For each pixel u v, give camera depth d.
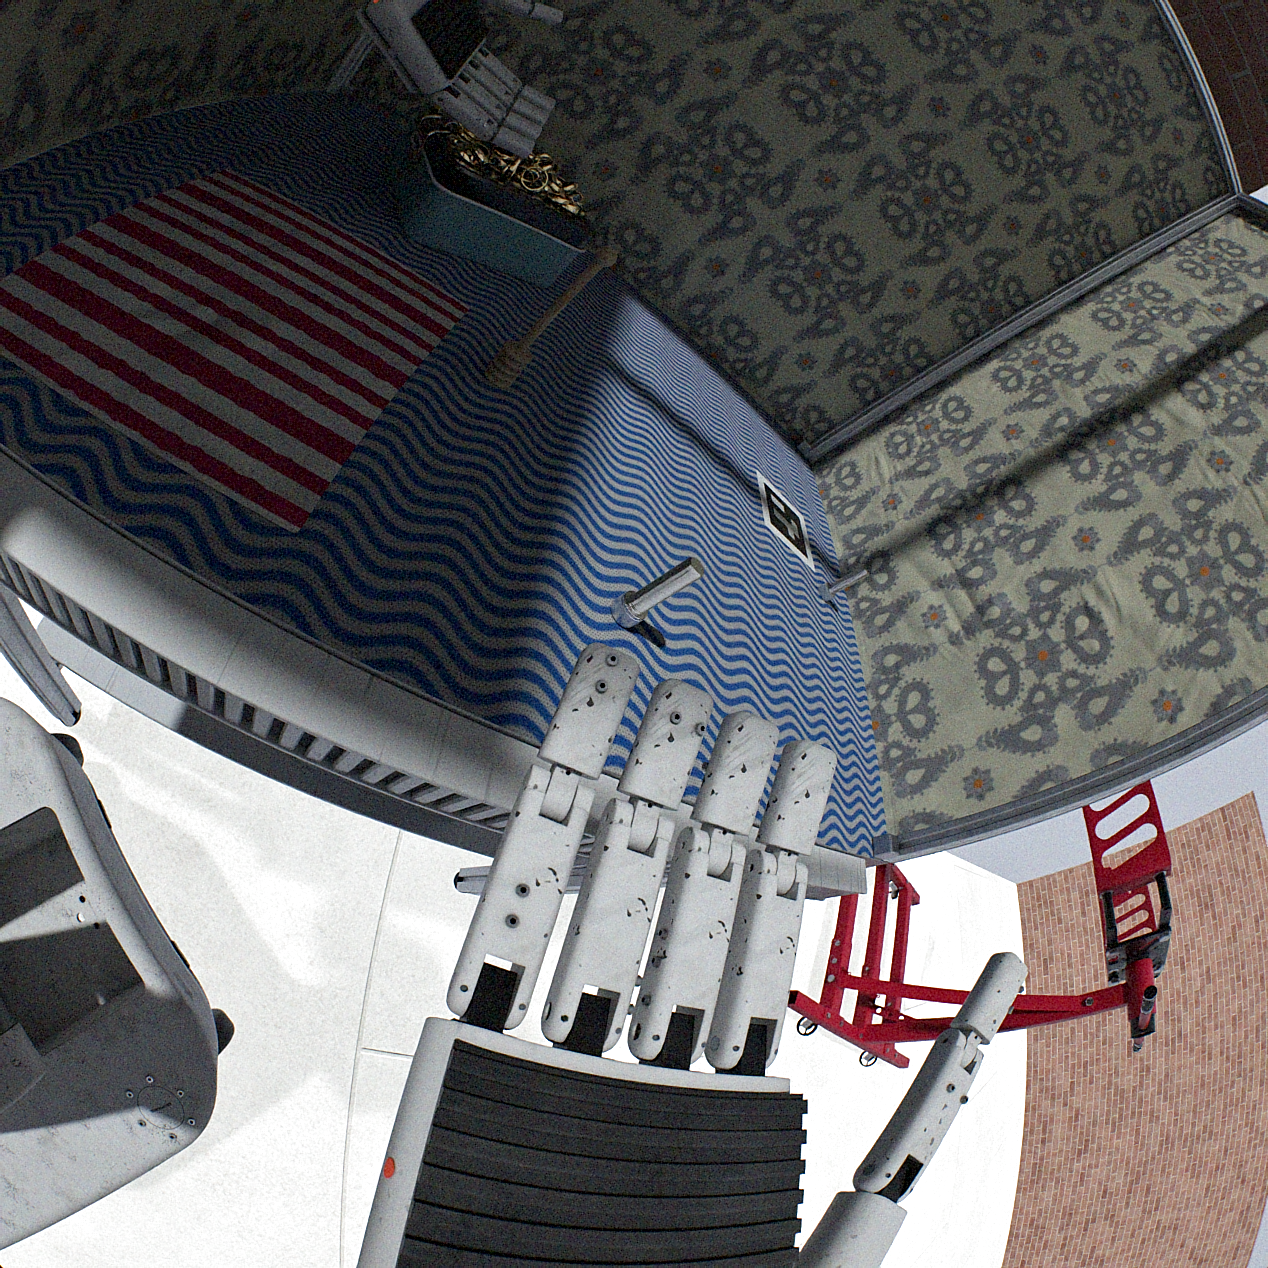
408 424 0.230
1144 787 0.913
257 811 0.690
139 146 0.126
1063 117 0.249
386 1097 0.585
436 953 0.796
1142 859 0.820
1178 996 2.274
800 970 1.450
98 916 0.318
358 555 0.186
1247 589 0.215
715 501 0.431
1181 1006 2.178
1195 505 0.272
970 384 0.548
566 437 0.318
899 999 1.575
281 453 0.173
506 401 0.291
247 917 0.598
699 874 0.106
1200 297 0.268
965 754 0.393
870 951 1.601
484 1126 0.053
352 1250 0.340
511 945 0.084
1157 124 0.179
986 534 0.462
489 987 0.079
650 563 0.324
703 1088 0.072
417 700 0.185
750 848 0.282
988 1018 0.099
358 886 0.760
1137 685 0.285
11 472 0.084
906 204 0.422
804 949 1.508
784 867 0.117
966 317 0.524
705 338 0.617
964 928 2.739
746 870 0.120
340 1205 0.397
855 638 0.547
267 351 0.181
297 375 0.190
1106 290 0.392
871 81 0.303
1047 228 0.383
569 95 0.360
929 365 0.596
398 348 0.242
